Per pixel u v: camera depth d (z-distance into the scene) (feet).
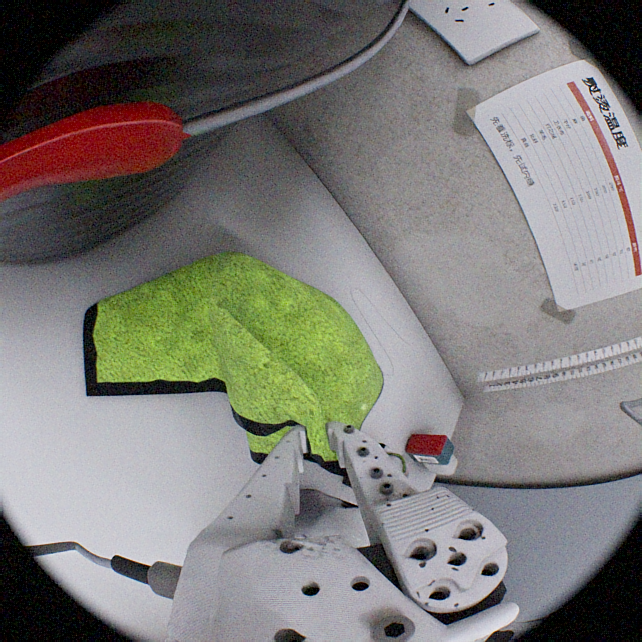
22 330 0.326
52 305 0.382
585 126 0.348
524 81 0.384
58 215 0.252
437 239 0.848
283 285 0.508
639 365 0.540
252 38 0.165
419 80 0.549
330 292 0.837
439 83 0.527
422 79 0.543
